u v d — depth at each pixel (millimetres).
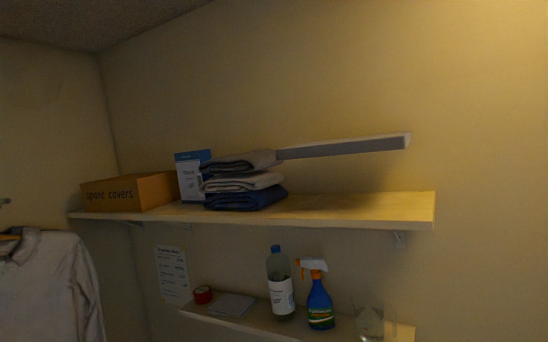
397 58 804
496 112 716
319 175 966
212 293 1246
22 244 988
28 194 1171
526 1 664
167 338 1500
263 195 867
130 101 1373
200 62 1139
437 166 795
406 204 709
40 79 1234
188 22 1139
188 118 1211
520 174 711
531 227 716
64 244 1098
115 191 1107
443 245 815
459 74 741
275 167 1043
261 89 1025
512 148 712
